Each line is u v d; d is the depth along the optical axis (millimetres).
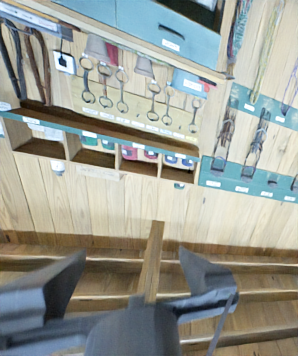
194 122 1598
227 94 1579
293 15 1414
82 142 1414
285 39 1479
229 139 1751
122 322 125
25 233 1765
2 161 1439
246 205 2237
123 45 998
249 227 2435
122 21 893
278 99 1701
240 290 1933
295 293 2214
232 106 1618
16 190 1563
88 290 1658
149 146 1426
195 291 201
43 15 857
